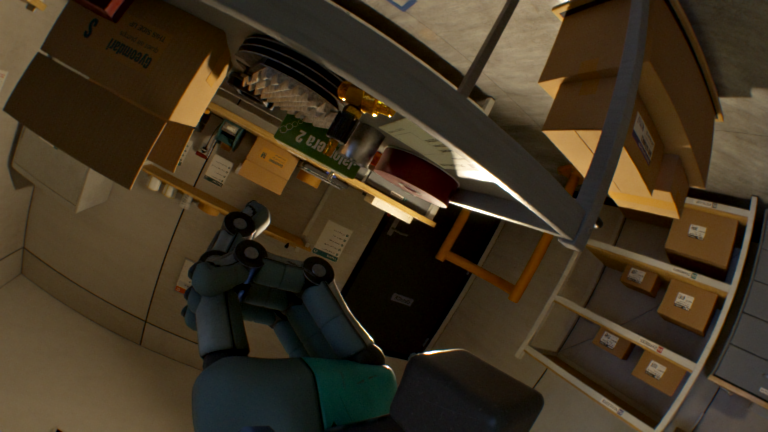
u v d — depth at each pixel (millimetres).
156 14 217
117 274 1727
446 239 2481
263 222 152
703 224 1044
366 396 91
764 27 252
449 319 2918
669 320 1130
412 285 2672
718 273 967
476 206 436
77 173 1173
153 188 1606
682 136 509
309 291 119
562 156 1928
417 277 2674
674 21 449
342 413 81
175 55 240
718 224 962
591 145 586
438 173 419
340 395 85
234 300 111
